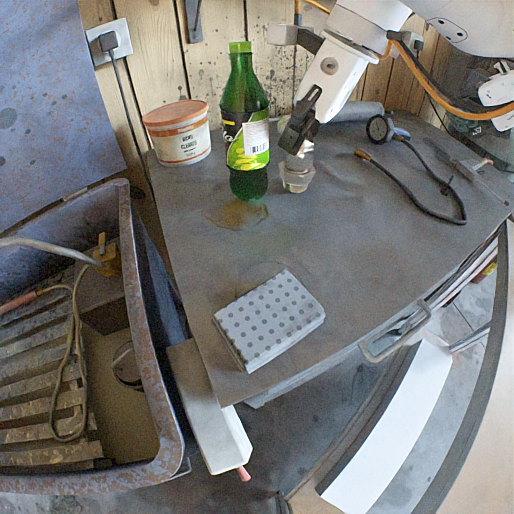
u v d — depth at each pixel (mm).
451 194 385
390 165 440
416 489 589
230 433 213
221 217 351
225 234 329
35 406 294
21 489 106
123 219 362
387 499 592
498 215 350
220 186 398
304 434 834
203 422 221
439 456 661
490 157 571
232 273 290
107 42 274
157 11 295
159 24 320
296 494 580
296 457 774
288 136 290
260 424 872
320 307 233
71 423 288
